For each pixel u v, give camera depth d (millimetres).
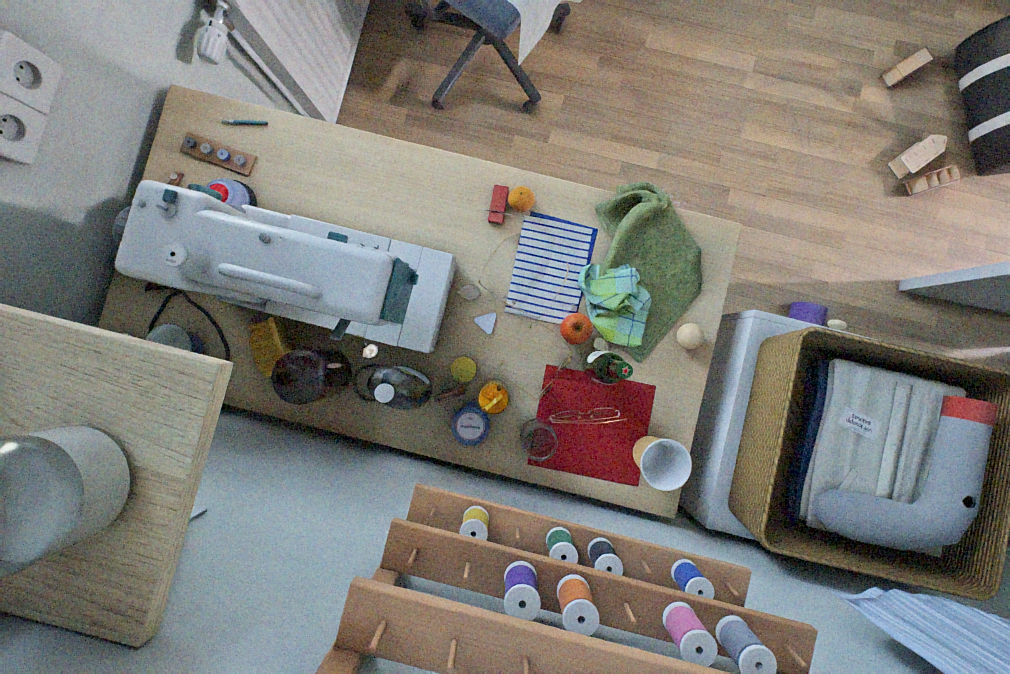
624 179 1661
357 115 1675
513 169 909
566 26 1691
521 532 569
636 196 866
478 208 905
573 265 898
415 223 904
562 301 894
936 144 1606
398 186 908
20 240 751
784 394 755
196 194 621
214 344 893
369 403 886
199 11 984
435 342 869
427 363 890
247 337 893
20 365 312
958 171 1591
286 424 917
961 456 739
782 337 813
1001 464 764
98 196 864
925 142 1606
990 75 1525
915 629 515
